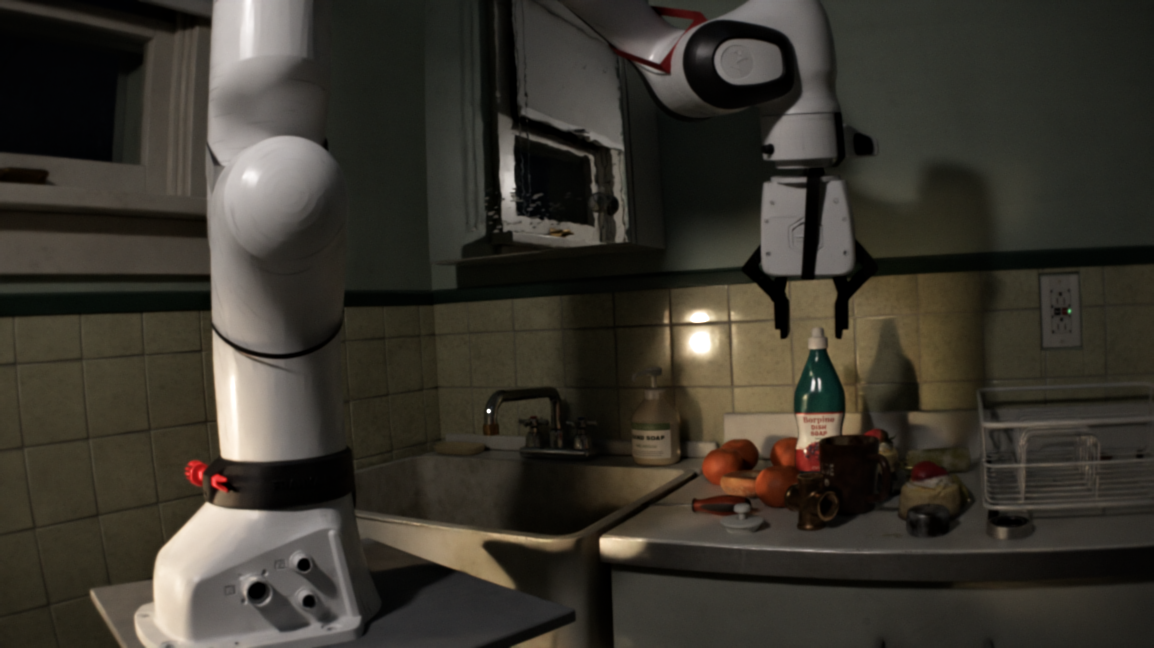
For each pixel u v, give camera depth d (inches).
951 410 45.12
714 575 34.18
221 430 23.28
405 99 62.92
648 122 53.52
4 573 31.21
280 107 23.93
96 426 37.57
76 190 34.77
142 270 40.50
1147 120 38.06
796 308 50.63
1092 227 40.68
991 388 41.99
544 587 36.43
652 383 53.23
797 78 28.58
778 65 27.79
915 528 30.64
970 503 34.56
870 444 35.20
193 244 43.84
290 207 20.13
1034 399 42.83
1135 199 38.98
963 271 44.89
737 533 34.48
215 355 23.14
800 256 30.88
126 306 39.66
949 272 45.49
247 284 21.31
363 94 58.41
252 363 22.39
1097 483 28.59
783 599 32.59
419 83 64.55
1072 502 31.52
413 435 62.23
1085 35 39.72
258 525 21.99
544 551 36.23
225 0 22.56
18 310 33.34
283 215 20.09
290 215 20.18
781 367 51.28
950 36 44.54
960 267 44.97
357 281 57.70
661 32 31.88
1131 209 39.18
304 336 22.79
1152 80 37.55
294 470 22.69
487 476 57.85
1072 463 28.24
